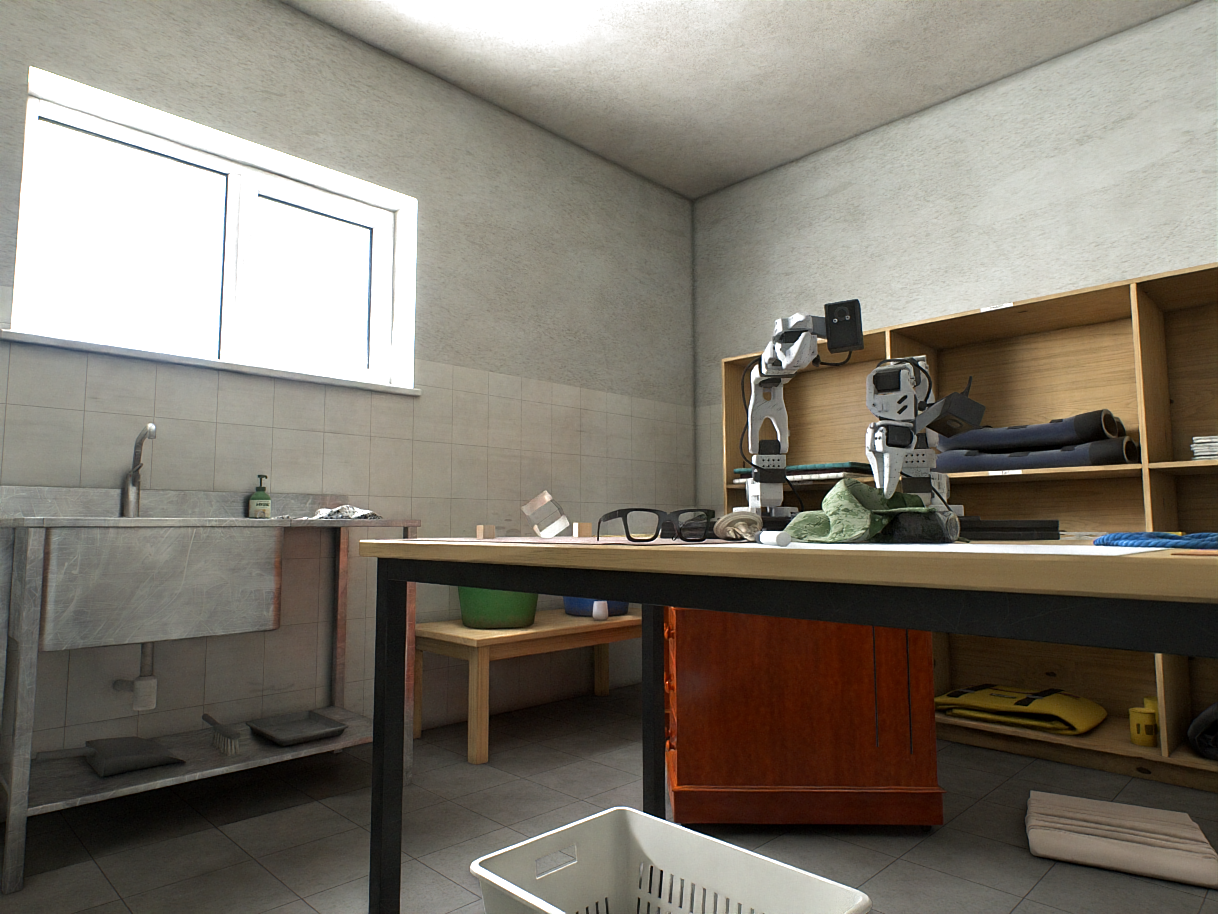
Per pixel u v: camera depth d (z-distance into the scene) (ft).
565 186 13.298
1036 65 11.254
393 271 11.479
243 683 8.972
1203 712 8.855
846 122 12.829
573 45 10.761
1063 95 10.973
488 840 6.868
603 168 14.026
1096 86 10.678
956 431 3.262
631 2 9.881
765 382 4.041
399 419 10.675
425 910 5.616
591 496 13.243
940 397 11.933
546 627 10.135
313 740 8.024
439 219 11.377
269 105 9.656
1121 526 10.114
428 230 11.226
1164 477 9.195
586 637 10.520
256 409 9.289
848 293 13.211
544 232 12.872
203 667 8.677
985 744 9.701
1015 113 11.428
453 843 6.805
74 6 8.209
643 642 6.024
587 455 13.241
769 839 6.876
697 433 15.417
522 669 11.920
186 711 8.523
